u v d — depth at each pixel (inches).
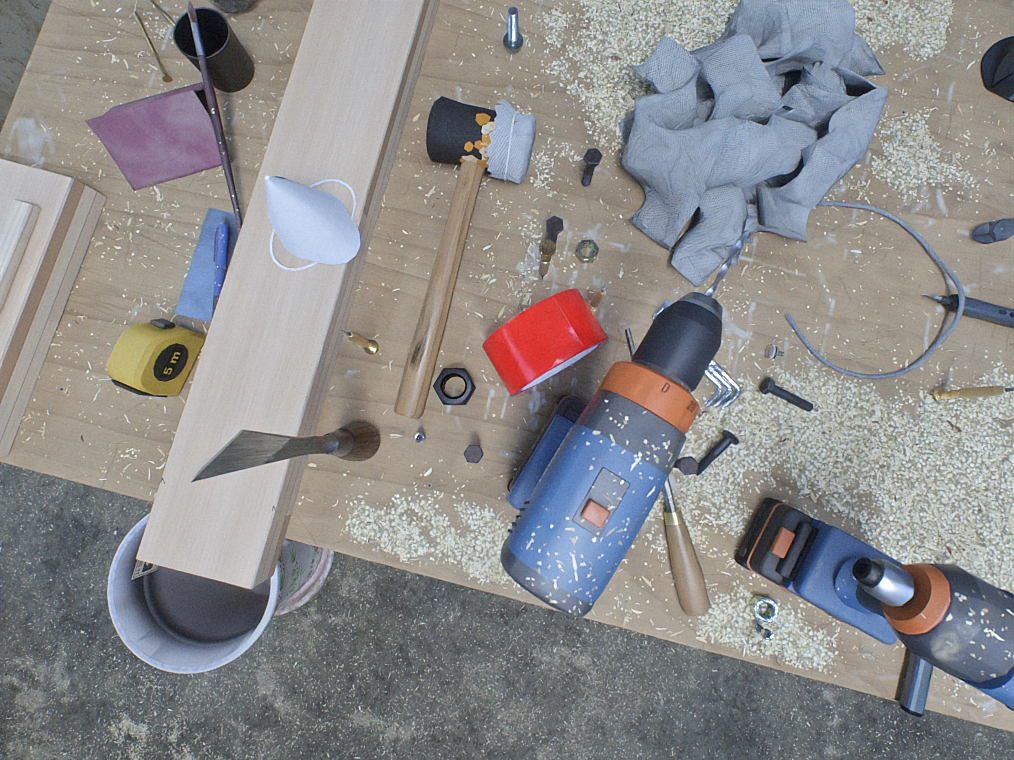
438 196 21.84
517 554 10.74
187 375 20.83
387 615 53.10
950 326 20.63
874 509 20.36
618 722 51.90
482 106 22.29
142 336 18.50
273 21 22.76
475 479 20.52
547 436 17.61
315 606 53.21
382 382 20.96
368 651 52.71
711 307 11.77
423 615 53.09
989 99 22.27
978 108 22.23
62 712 52.12
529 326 16.85
